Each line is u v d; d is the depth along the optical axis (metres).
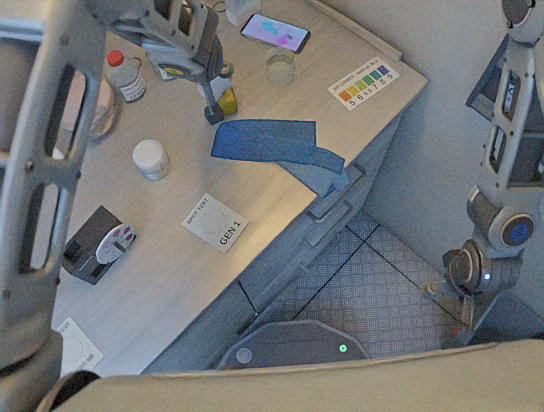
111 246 0.702
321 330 1.325
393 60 0.920
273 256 0.993
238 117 0.867
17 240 0.209
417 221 1.469
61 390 0.241
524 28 0.351
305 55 0.926
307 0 0.977
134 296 0.734
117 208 0.797
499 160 0.460
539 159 0.435
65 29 0.209
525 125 0.413
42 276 0.241
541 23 0.329
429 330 1.560
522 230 0.460
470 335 0.559
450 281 0.591
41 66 0.203
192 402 0.204
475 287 0.520
